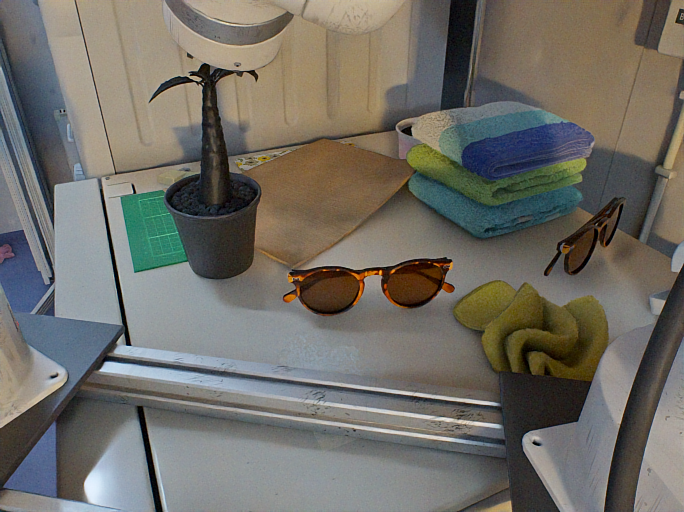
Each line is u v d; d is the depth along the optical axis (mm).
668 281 512
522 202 602
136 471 333
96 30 645
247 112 779
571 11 711
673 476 204
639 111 654
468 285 506
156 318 463
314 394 348
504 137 569
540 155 561
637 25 630
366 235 586
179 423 367
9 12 1893
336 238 572
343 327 454
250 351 428
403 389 352
